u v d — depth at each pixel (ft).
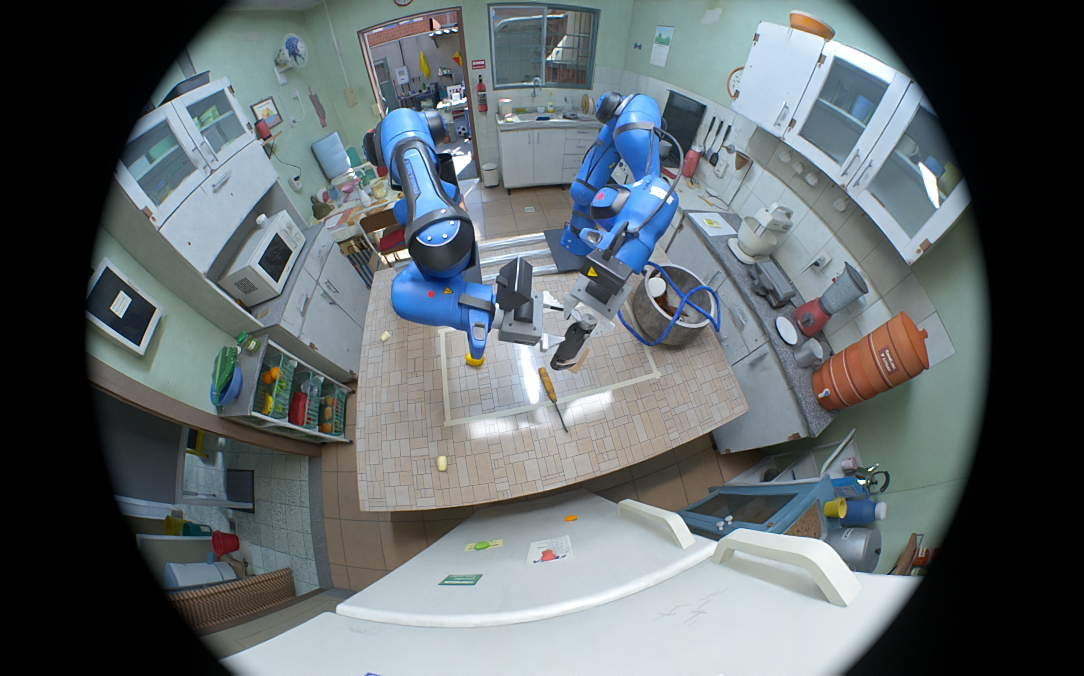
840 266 2.260
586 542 1.376
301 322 3.225
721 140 3.901
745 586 0.407
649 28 3.885
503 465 2.373
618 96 1.528
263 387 3.046
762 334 3.007
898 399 1.330
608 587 0.745
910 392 1.130
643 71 5.155
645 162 1.534
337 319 4.341
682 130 4.906
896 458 1.184
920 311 0.966
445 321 1.321
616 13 4.071
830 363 2.065
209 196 1.320
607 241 1.321
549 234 3.895
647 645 0.349
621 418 2.625
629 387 2.801
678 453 4.548
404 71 11.873
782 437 2.639
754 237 3.003
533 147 7.206
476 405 2.678
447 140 12.210
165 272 1.000
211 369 1.935
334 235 4.311
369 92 5.019
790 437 2.485
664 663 0.261
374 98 5.268
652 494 4.164
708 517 2.775
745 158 3.214
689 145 4.909
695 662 0.225
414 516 3.869
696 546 0.823
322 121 4.484
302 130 3.753
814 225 2.566
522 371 2.887
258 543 2.728
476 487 2.250
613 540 1.283
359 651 0.317
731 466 4.305
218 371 1.836
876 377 1.305
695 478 4.256
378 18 3.024
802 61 1.053
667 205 1.170
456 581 0.992
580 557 1.149
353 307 5.027
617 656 0.339
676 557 0.804
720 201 4.486
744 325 3.363
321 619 0.415
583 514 2.163
